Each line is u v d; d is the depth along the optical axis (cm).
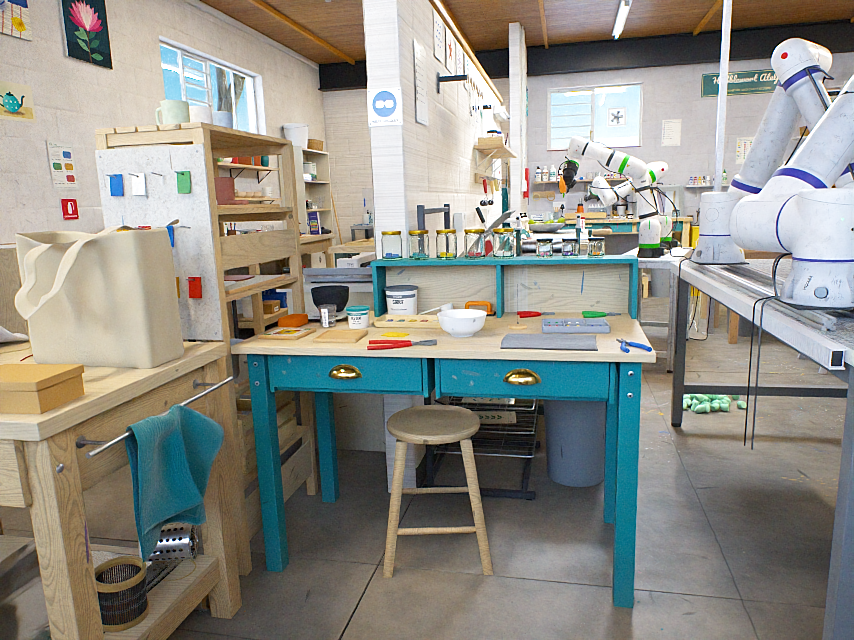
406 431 194.3
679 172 734.9
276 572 201.5
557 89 754.4
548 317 212.6
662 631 168.4
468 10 580.6
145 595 150.1
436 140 279.5
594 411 245.9
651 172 460.6
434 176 277.4
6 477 115.9
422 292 230.5
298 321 209.3
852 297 151.7
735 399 353.4
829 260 151.0
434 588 190.4
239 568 200.2
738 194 249.6
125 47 445.6
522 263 208.5
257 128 656.1
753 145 255.8
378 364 179.6
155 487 133.5
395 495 195.1
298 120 733.2
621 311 216.6
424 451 262.5
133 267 140.4
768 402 347.4
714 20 642.3
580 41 710.6
